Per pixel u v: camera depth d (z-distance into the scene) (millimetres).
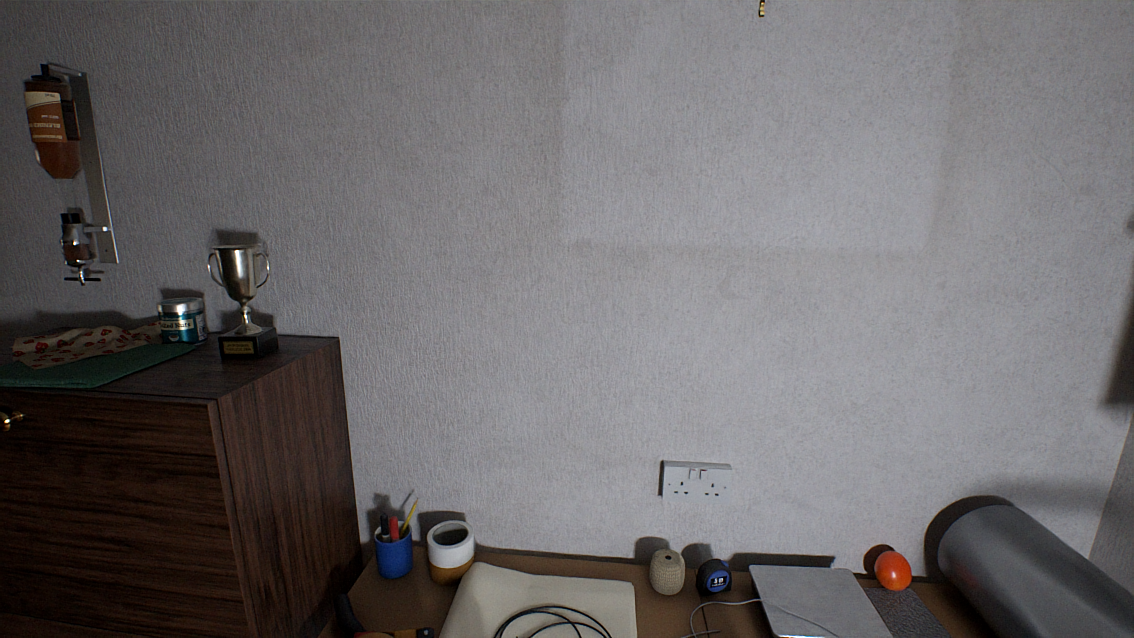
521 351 1093
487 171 1012
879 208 952
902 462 1063
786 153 947
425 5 951
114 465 792
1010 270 952
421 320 1100
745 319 1027
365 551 1260
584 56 944
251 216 1085
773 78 919
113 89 1051
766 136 943
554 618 993
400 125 1008
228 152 1057
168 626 863
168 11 1001
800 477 1095
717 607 1025
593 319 1060
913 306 987
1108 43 845
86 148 1082
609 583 1075
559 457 1143
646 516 1155
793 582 1031
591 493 1156
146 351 962
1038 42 858
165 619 859
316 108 1017
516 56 956
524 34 945
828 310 1006
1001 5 851
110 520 820
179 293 1147
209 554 813
